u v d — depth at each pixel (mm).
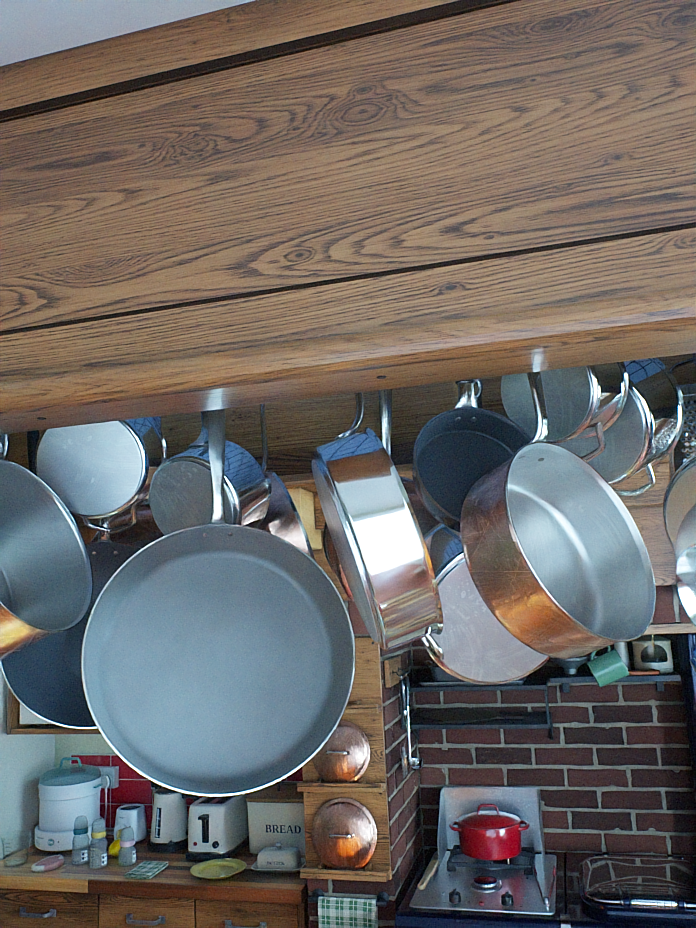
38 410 804
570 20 740
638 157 702
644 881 2351
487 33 761
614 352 699
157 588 917
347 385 764
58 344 827
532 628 667
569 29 739
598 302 658
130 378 762
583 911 2286
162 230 825
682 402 1001
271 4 823
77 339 821
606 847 2802
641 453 962
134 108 860
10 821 3160
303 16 810
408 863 2710
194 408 824
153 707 858
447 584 924
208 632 908
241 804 3037
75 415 830
